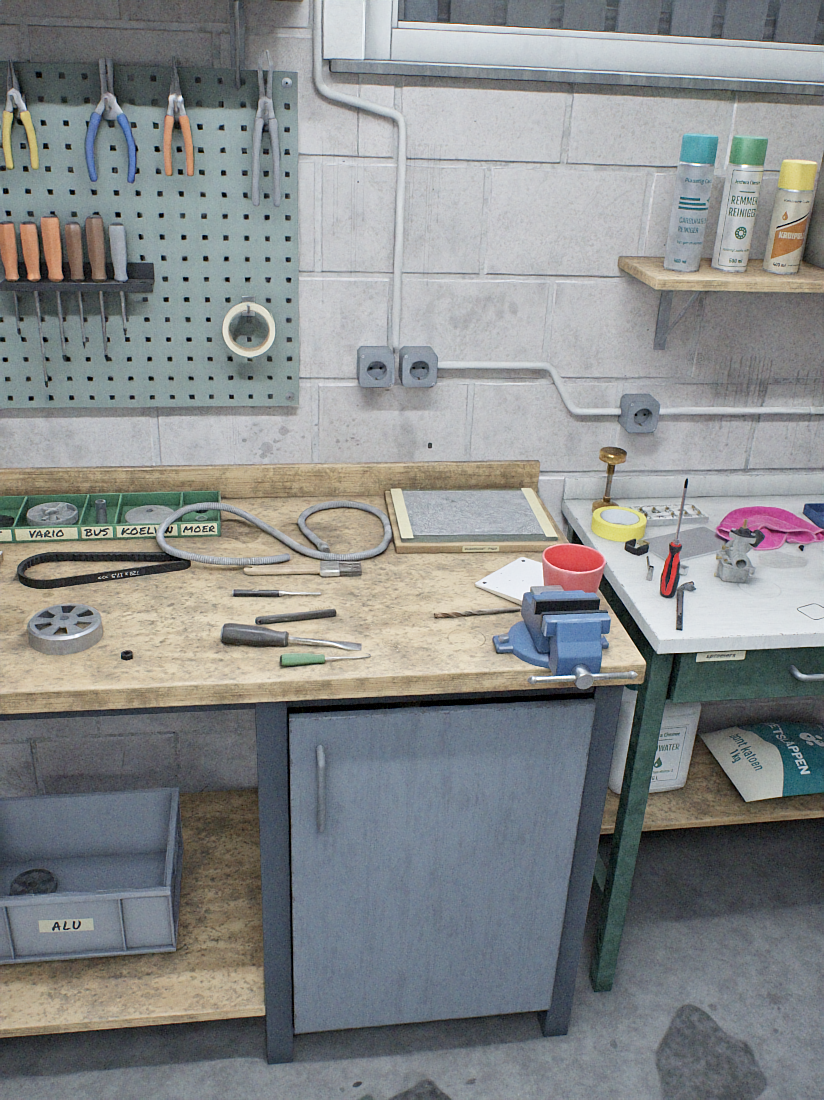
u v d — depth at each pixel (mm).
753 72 1958
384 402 2084
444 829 1732
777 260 1909
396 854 1741
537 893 1832
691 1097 1935
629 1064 1995
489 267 1993
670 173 1967
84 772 2377
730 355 2149
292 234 1889
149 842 2213
